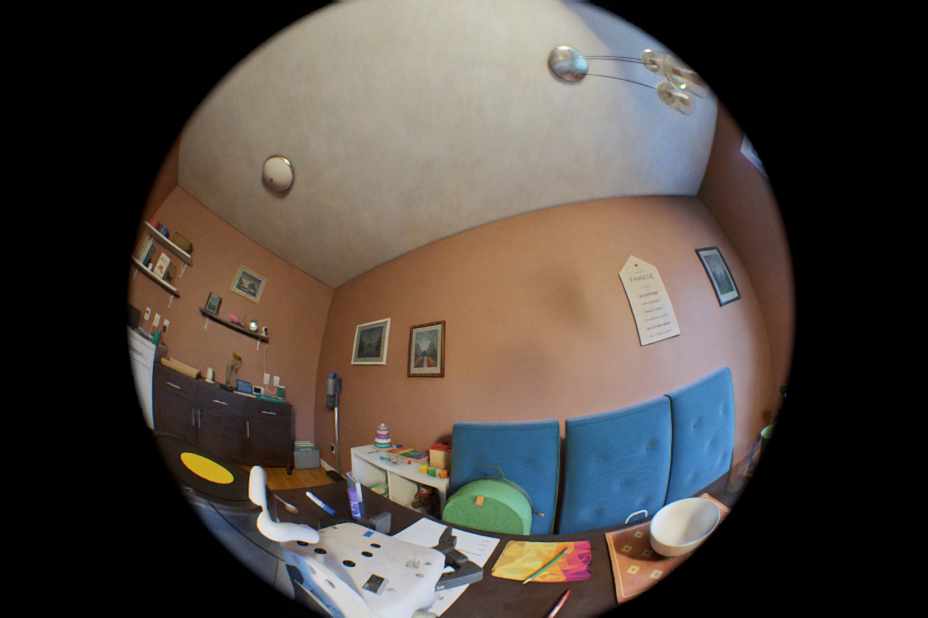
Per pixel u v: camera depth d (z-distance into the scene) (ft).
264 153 1.604
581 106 1.566
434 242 5.497
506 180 3.543
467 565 0.171
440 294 4.600
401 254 5.934
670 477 0.618
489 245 4.519
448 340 4.024
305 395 5.343
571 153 2.629
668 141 1.190
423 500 2.313
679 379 1.642
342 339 5.922
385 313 5.275
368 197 3.770
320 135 1.953
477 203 4.197
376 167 3.060
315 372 6.073
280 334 4.951
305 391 5.399
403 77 1.332
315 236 4.616
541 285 3.559
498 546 0.586
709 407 0.658
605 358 2.543
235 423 1.868
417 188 3.728
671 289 2.177
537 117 2.057
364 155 2.722
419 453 2.948
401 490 2.301
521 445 1.794
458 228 4.993
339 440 4.351
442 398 3.576
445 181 3.601
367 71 1.035
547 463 1.566
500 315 3.720
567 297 3.235
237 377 2.922
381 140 2.491
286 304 5.361
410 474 2.128
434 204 4.202
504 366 3.310
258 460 1.985
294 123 1.407
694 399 0.884
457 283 4.497
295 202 3.274
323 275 6.637
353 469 2.543
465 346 3.801
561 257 3.565
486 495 1.117
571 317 3.076
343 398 4.874
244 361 3.336
